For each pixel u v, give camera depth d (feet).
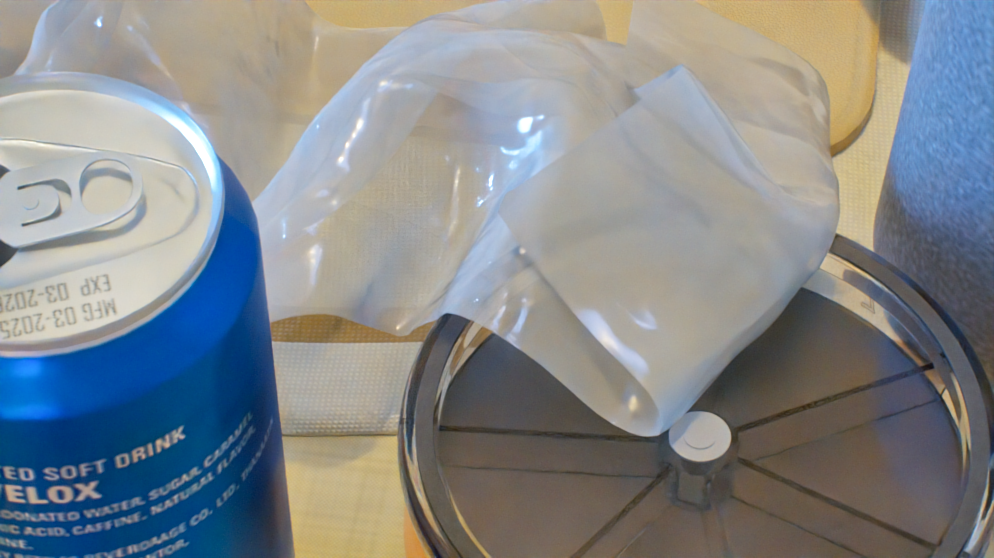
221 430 1.261
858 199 1.759
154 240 1.219
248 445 1.298
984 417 1.488
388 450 1.618
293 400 1.641
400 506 1.589
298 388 1.647
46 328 1.180
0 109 1.275
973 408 1.492
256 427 1.301
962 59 1.505
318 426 1.627
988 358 1.623
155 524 1.271
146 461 1.232
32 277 1.203
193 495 1.274
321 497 1.593
